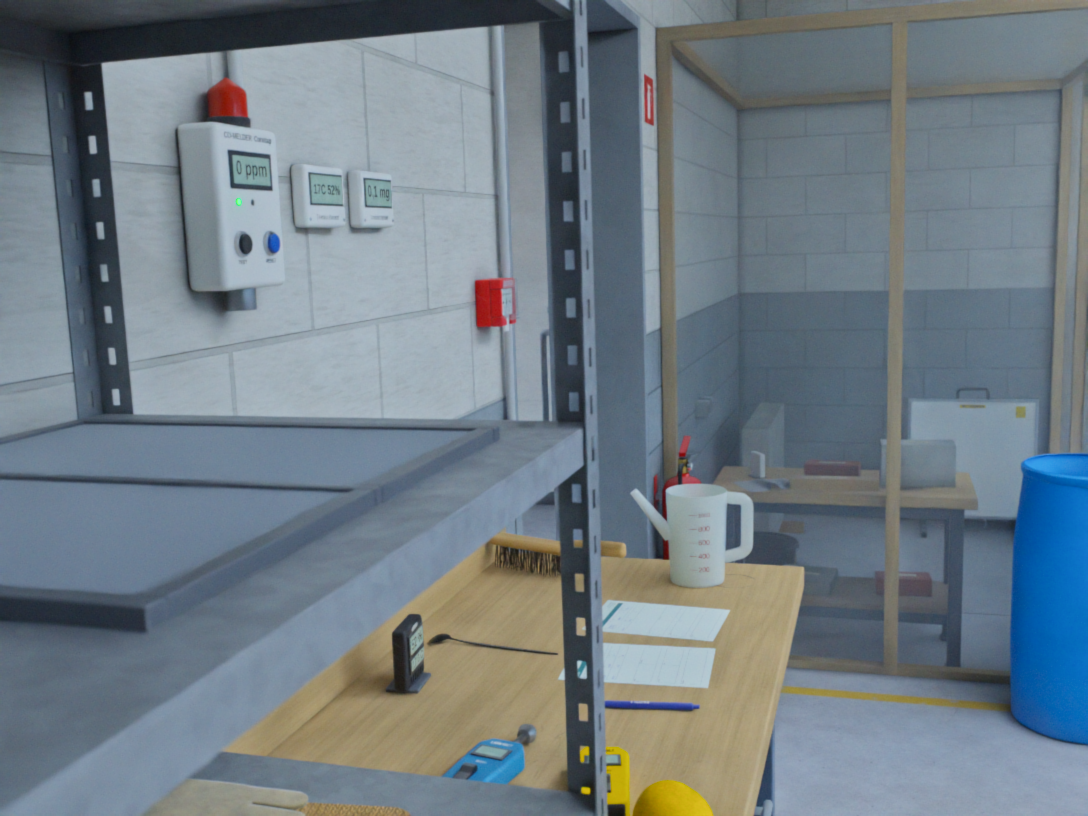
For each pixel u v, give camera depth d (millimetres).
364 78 1621
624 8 3223
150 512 623
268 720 1353
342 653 504
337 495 651
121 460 784
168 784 381
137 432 905
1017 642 3356
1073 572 3163
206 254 1200
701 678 1545
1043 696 3277
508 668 1607
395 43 1723
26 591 475
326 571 528
